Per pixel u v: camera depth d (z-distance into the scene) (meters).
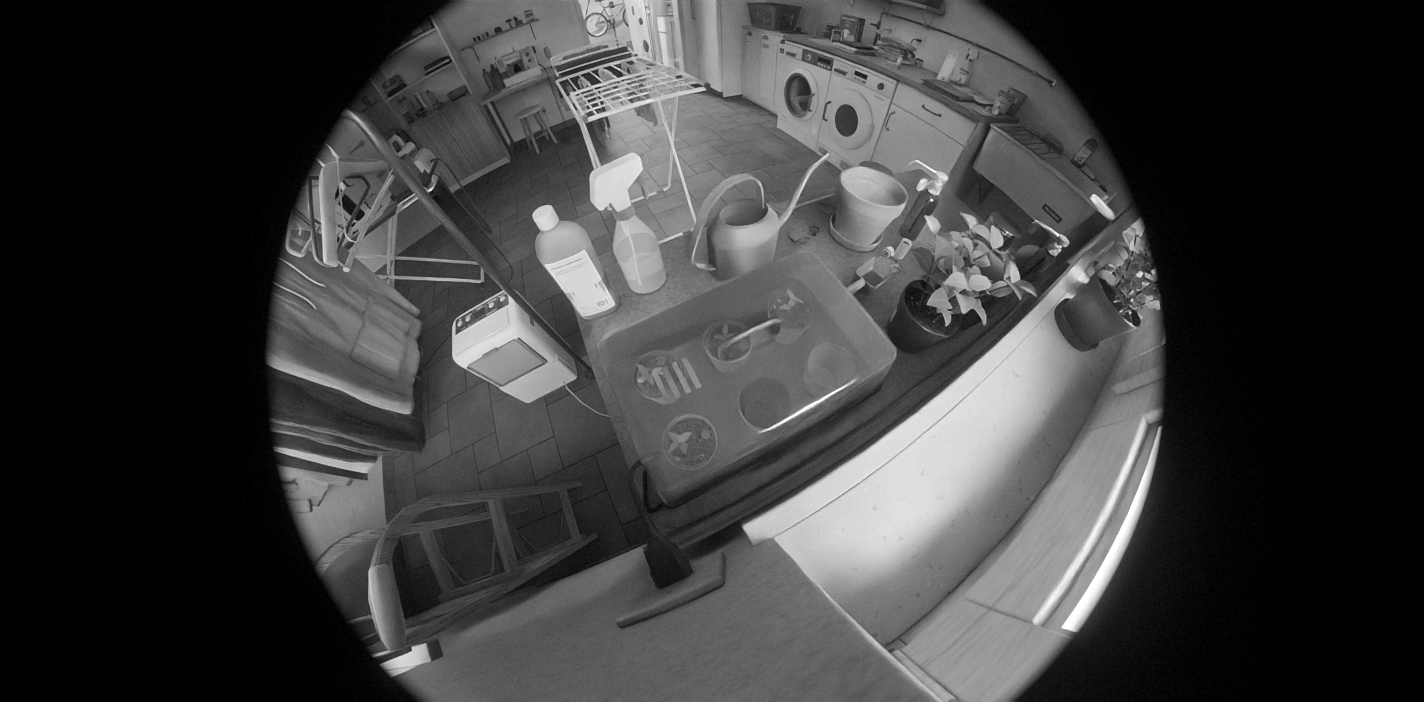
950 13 0.979
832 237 0.613
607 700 0.076
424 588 0.955
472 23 1.449
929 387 0.366
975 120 1.004
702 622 0.126
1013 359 0.293
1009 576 0.146
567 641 0.165
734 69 2.612
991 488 0.234
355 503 0.889
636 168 0.364
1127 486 0.120
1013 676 0.078
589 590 0.394
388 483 1.137
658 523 0.392
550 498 1.178
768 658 0.072
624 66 1.196
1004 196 1.429
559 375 1.275
